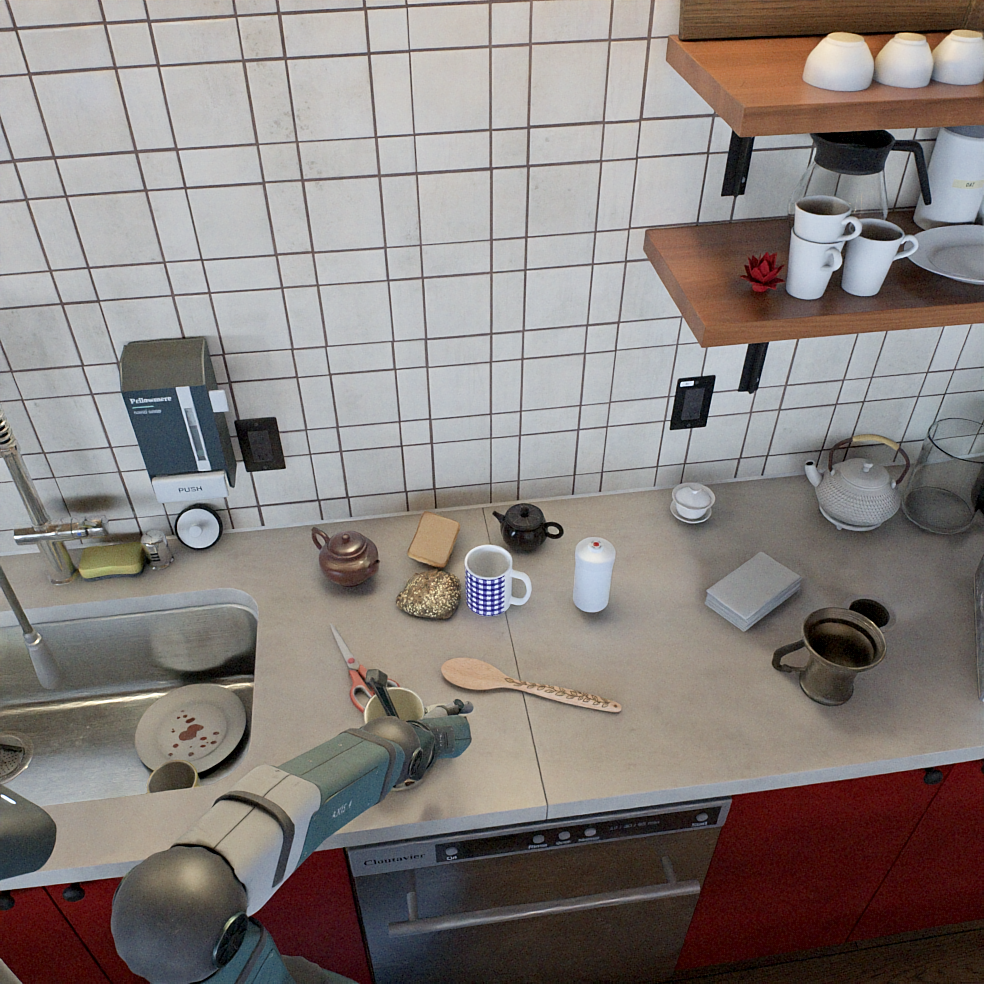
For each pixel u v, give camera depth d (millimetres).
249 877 710
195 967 658
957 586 1630
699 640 1546
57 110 1231
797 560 1684
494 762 1375
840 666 1355
